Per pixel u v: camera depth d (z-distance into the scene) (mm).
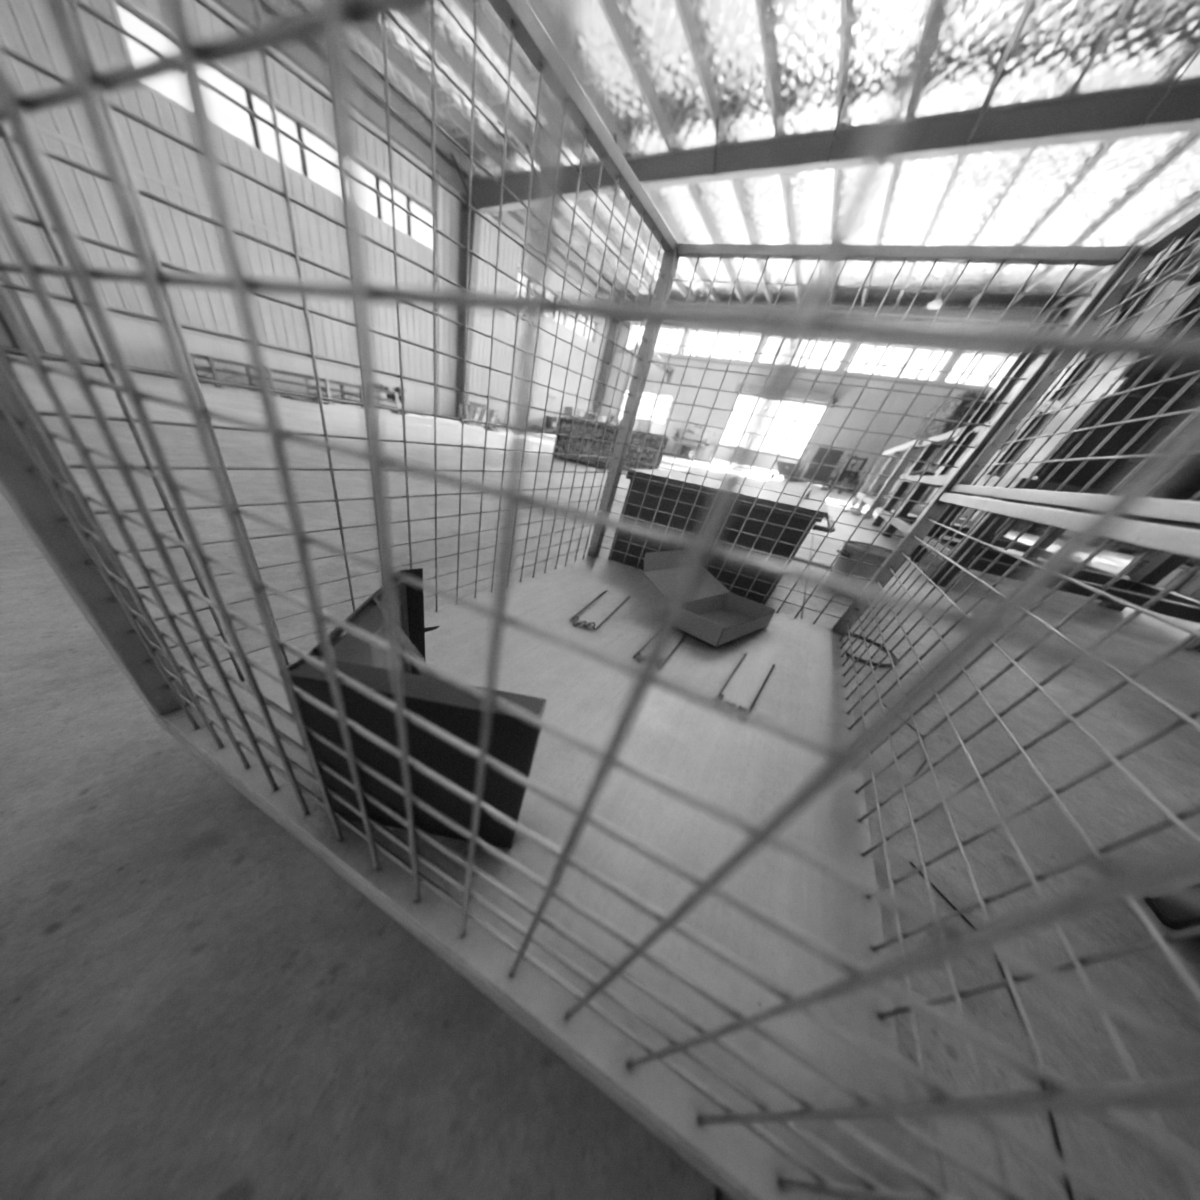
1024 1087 381
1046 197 8841
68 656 674
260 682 495
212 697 324
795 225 11199
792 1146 230
